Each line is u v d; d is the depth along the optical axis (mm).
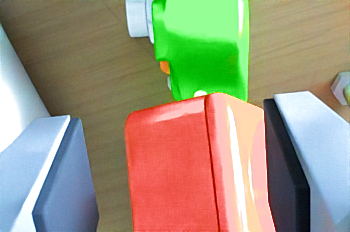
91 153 329
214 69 239
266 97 310
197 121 195
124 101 311
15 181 81
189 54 230
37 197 80
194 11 221
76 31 288
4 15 282
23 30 287
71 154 95
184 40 225
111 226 360
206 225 188
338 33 290
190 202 192
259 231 193
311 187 74
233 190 187
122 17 284
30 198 77
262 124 208
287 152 84
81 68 299
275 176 96
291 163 81
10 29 287
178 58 233
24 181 81
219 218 187
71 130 100
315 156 78
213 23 220
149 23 243
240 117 196
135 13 244
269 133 99
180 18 223
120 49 294
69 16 283
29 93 280
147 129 204
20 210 73
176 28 224
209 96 196
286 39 291
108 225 360
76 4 280
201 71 241
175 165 197
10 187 79
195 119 195
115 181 340
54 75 301
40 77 302
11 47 274
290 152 84
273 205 103
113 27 287
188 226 191
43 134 97
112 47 293
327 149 80
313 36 291
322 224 68
